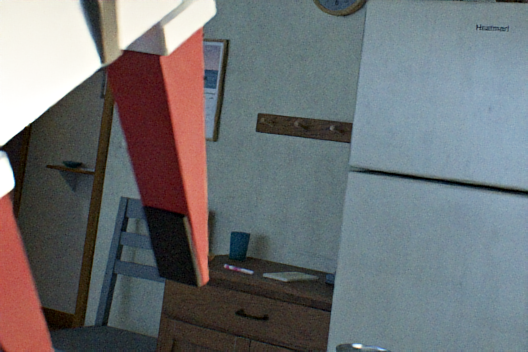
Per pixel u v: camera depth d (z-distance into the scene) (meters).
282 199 3.762
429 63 2.686
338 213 3.631
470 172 2.588
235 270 3.397
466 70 2.628
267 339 3.254
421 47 2.704
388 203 2.699
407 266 2.648
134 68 0.329
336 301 2.744
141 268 3.938
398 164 2.697
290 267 3.635
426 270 2.619
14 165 7.431
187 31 0.327
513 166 2.531
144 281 4.053
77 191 6.087
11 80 0.250
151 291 4.029
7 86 0.250
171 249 0.363
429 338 2.593
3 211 0.268
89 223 4.230
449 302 2.576
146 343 3.738
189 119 0.342
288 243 3.725
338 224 3.626
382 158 2.724
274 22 3.879
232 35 3.976
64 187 6.145
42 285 6.138
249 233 3.709
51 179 6.209
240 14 3.968
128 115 0.342
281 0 3.874
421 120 2.678
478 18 2.628
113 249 4.003
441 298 2.589
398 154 2.701
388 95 2.738
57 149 6.215
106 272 3.993
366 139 2.756
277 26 3.869
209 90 3.976
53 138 6.244
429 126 2.663
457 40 2.652
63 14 0.264
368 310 2.691
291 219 3.731
